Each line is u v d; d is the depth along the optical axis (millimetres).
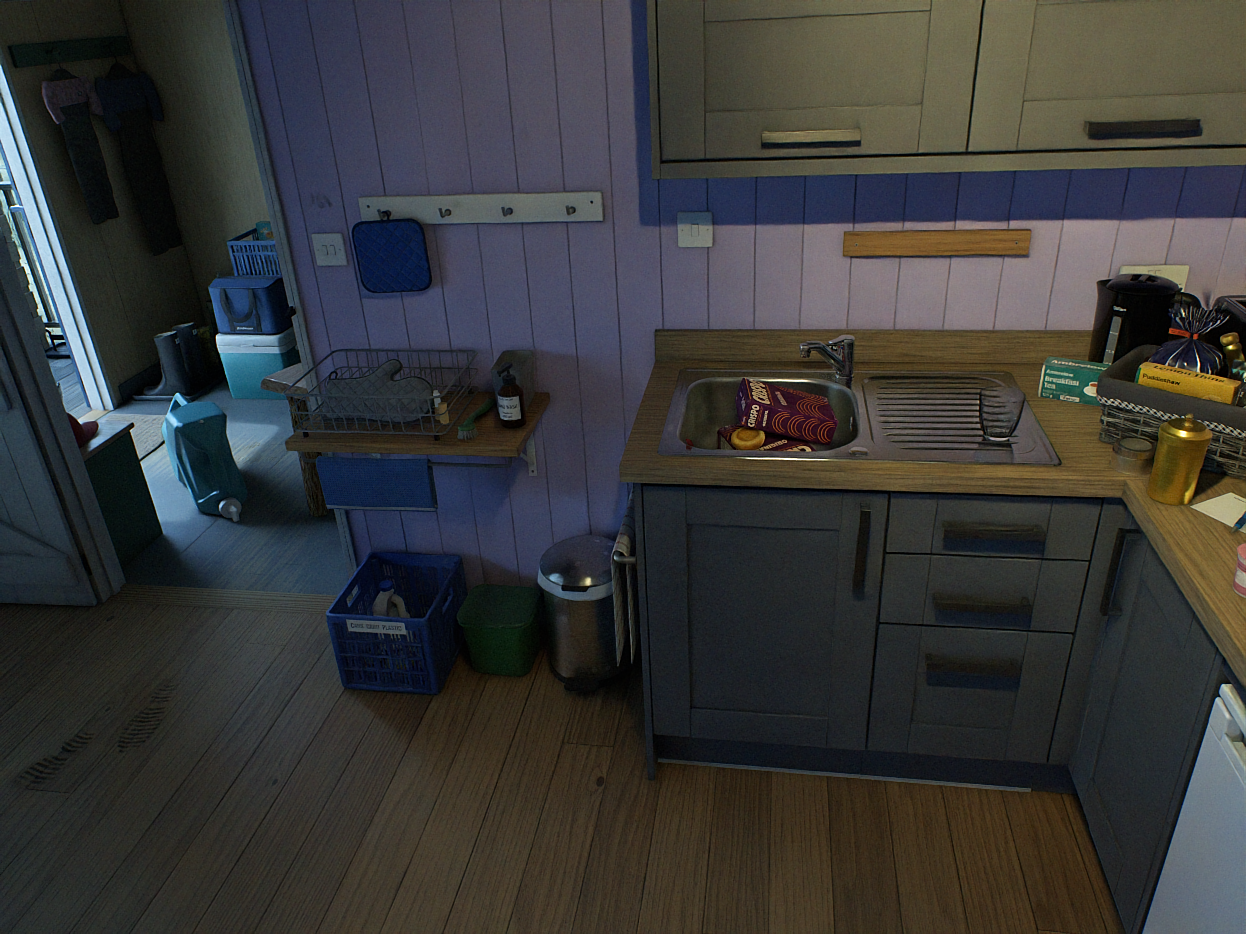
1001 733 2091
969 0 1690
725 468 1873
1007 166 1807
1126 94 1724
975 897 1991
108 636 2999
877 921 1953
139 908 2077
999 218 2150
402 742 2499
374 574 2870
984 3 1691
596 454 2610
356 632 2596
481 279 2425
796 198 2202
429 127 2265
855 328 2323
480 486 2721
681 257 2312
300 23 2202
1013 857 2075
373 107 2265
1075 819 2158
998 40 1712
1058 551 1861
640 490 1952
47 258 4383
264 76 2272
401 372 2589
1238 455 1706
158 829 2276
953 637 1994
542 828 2217
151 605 3143
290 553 3394
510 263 2391
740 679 2149
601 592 2500
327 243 2437
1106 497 1791
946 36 1722
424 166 2312
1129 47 1689
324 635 2942
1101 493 1766
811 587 2002
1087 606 1907
